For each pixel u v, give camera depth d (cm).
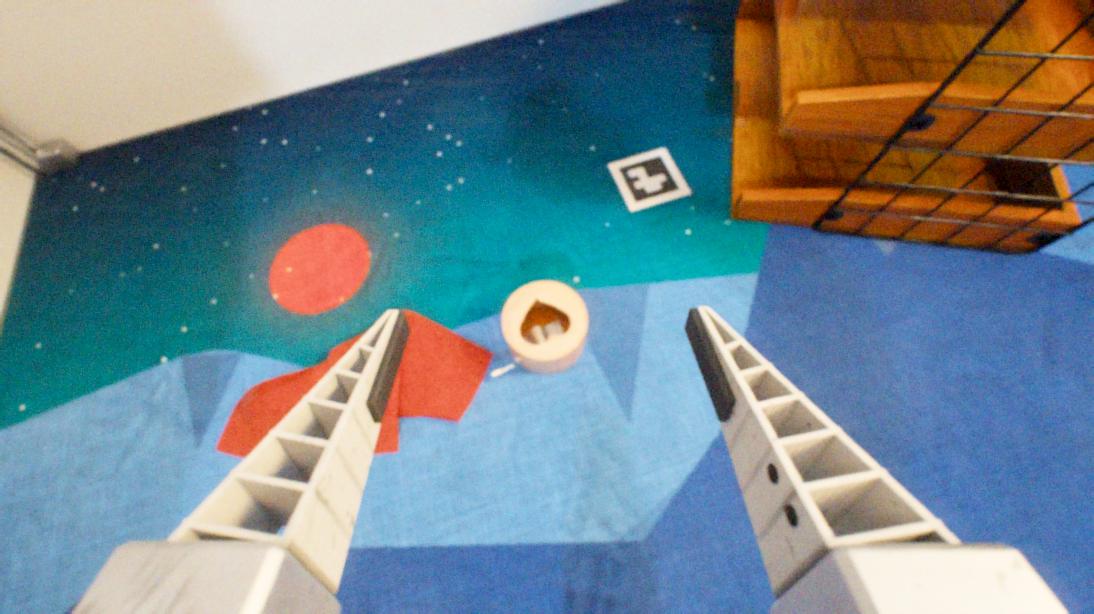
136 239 51.5
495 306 44.1
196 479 39.4
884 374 38.3
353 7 53.2
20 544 38.3
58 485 40.2
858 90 31.7
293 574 6.8
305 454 8.9
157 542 6.7
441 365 41.4
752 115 50.6
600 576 33.9
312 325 44.9
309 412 9.5
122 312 47.4
